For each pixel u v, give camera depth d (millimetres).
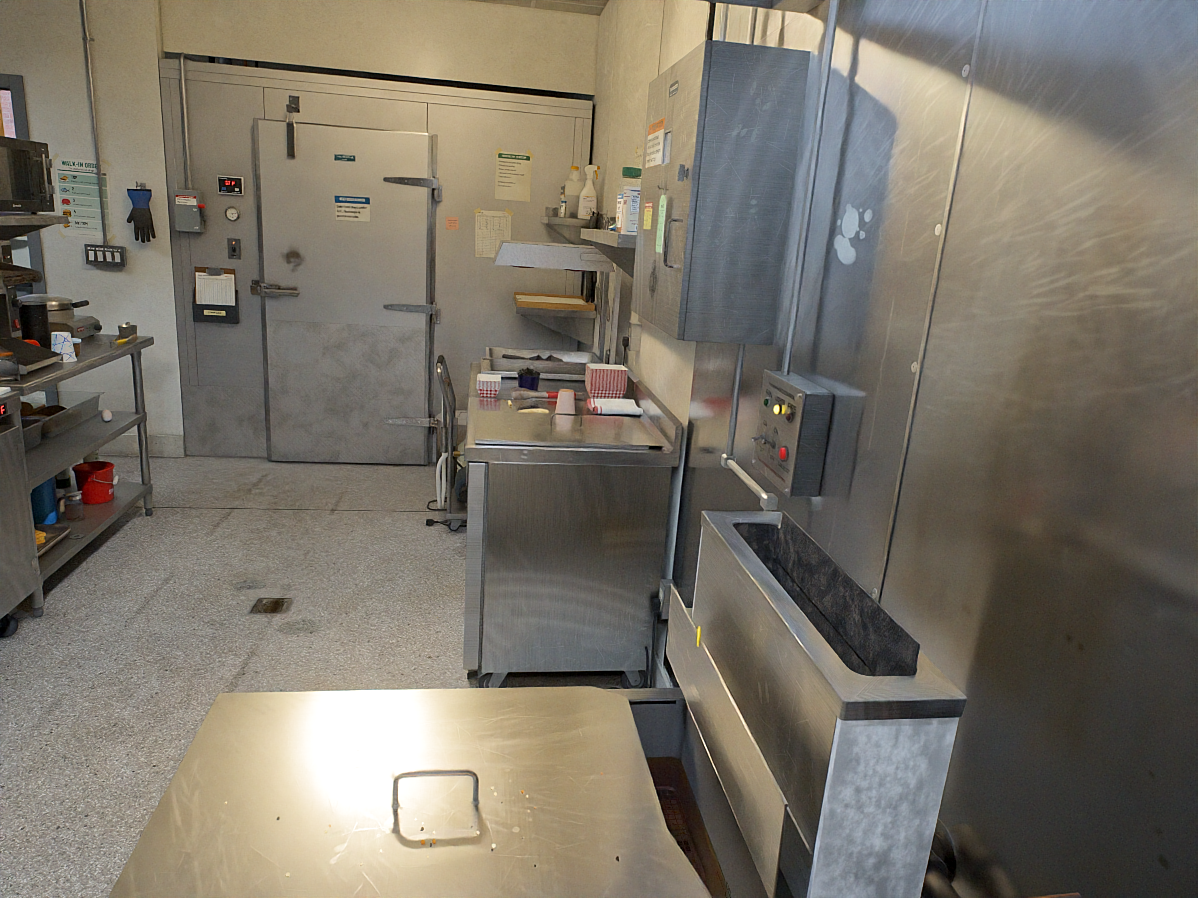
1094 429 888
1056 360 949
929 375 1213
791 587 1159
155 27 4440
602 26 4717
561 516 2591
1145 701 811
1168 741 783
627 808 1046
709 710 1059
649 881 932
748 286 1808
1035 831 961
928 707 780
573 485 2568
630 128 3729
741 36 2150
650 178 2148
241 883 887
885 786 804
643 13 3503
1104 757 860
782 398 1621
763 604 978
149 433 5026
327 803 1015
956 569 1132
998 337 1056
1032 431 986
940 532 1173
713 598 1184
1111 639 856
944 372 1175
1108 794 854
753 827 888
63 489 3930
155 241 4733
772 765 939
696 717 1121
